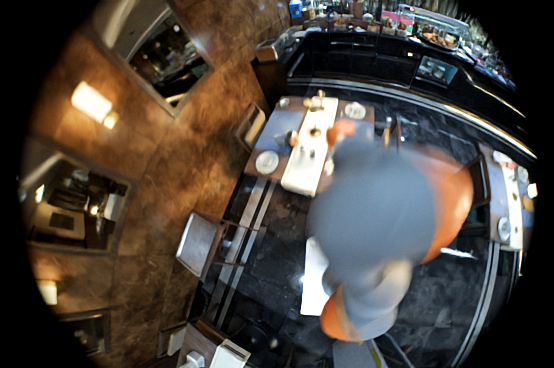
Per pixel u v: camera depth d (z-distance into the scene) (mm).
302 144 1022
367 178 130
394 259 110
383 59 1468
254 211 1750
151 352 719
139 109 612
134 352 534
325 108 1091
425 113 1520
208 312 1188
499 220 354
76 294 281
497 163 448
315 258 713
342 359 660
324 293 629
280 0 1218
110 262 560
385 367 347
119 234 625
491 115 850
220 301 1435
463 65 726
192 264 939
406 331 761
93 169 437
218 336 888
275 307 1277
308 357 944
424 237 90
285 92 1652
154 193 872
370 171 135
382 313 166
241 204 1832
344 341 856
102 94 378
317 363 885
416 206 94
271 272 1439
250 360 1042
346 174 156
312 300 630
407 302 902
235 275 1521
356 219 120
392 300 154
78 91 225
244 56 1228
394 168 122
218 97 1169
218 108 1220
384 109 1747
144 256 828
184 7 481
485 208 606
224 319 1331
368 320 187
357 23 1257
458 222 78
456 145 1213
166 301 1030
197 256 952
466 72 763
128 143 617
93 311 346
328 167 639
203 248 963
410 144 1465
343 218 128
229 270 1561
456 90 1092
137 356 544
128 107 544
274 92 1709
